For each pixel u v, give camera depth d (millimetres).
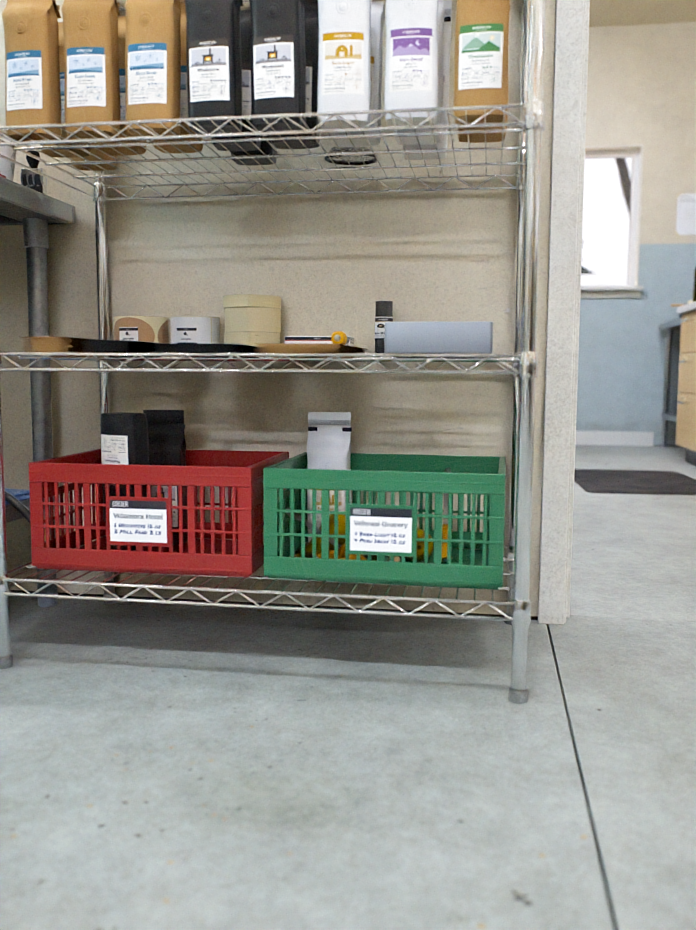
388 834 943
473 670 1466
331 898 827
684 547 2521
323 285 1753
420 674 1445
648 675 1446
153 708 1292
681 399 4892
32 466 1481
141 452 1520
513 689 1324
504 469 1427
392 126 1351
